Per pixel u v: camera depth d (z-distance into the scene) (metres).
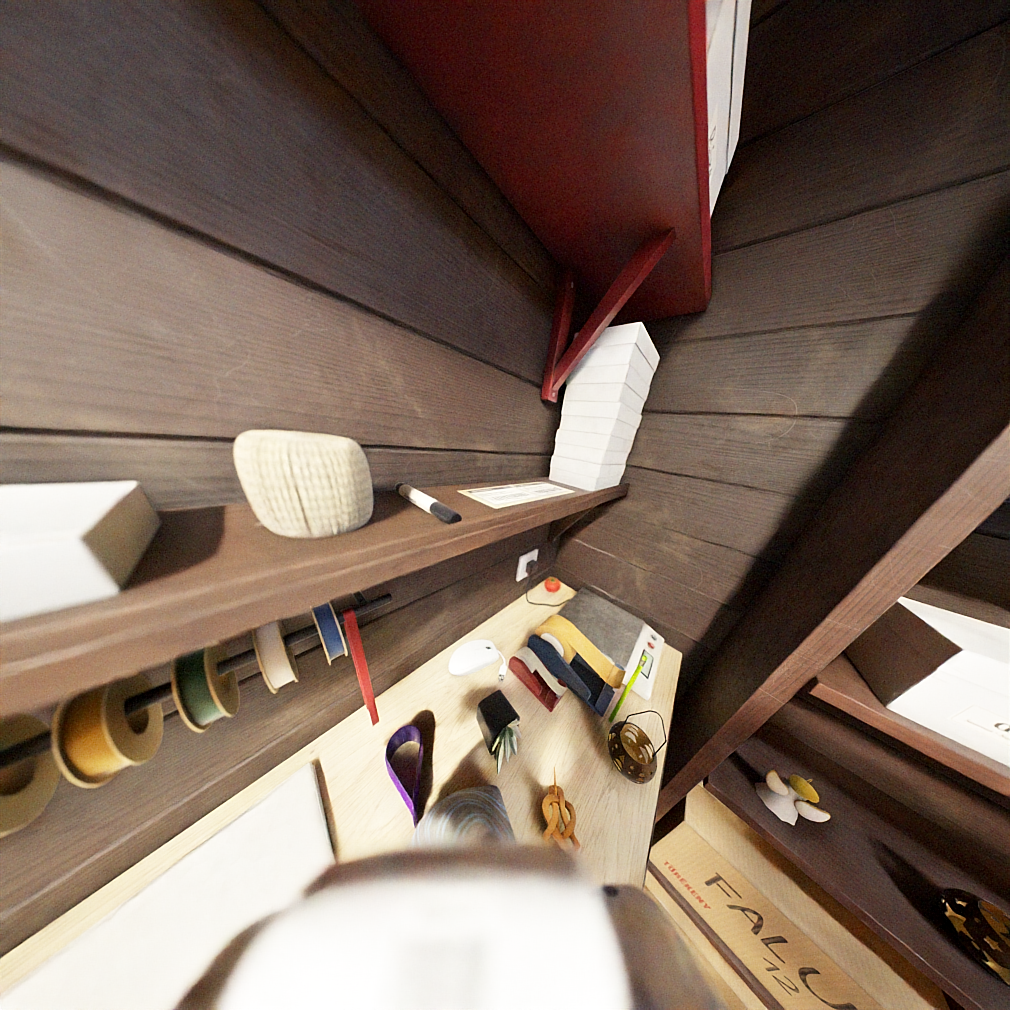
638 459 0.578
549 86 0.184
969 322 0.274
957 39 0.261
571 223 0.297
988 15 0.249
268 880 0.237
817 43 0.313
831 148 0.323
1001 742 0.222
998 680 0.215
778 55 0.334
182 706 0.163
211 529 0.160
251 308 0.175
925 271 0.300
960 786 0.371
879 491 0.286
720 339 0.438
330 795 0.303
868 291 0.329
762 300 0.393
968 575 0.327
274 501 0.145
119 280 0.137
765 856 0.435
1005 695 0.215
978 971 0.276
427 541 0.177
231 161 0.149
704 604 0.553
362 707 0.398
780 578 0.420
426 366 0.281
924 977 0.347
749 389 0.426
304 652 0.298
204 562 0.129
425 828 0.235
